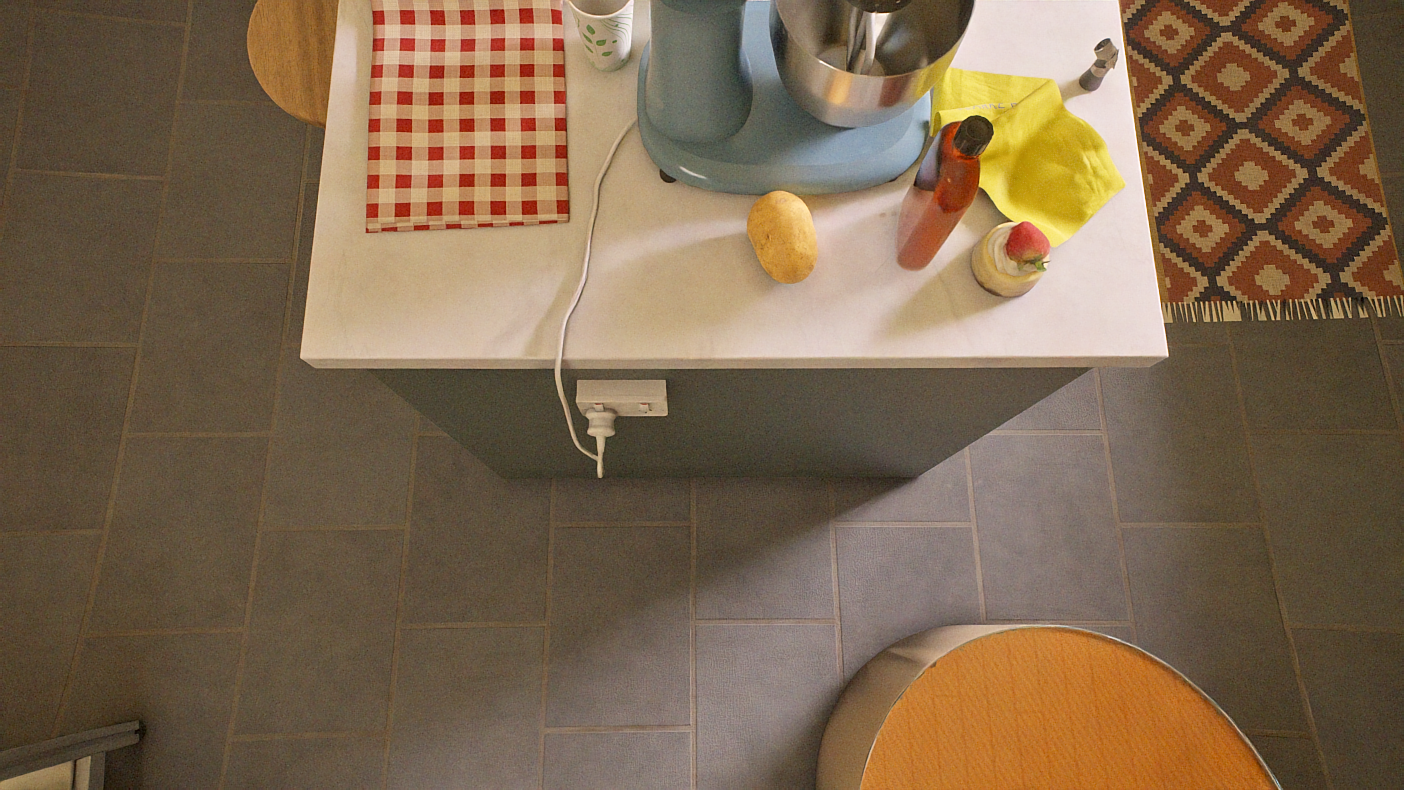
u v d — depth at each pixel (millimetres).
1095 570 1799
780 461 1658
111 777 1664
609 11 1019
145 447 1824
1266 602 1791
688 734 1698
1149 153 2051
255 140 2016
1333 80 2105
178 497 1799
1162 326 968
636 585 1770
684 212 993
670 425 1351
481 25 1043
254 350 1884
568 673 1723
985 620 1768
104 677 1707
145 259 1933
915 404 1233
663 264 976
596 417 1116
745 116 980
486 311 956
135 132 2013
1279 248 1993
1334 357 1932
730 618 1757
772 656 1739
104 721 1688
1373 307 1961
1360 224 2011
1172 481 1852
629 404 1101
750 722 1706
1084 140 984
